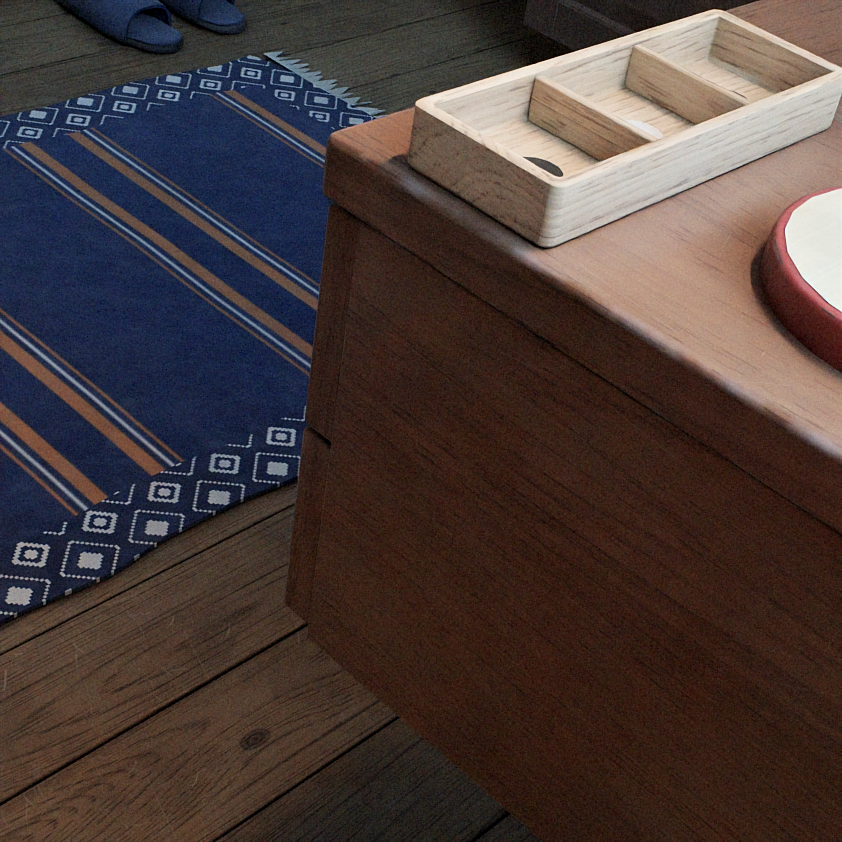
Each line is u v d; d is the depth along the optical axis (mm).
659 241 498
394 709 630
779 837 498
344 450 585
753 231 514
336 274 551
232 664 1341
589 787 559
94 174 1947
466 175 490
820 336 455
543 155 521
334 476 596
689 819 526
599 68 559
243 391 1640
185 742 1266
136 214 1887
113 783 1221
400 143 522
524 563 536
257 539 1472
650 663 510
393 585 597
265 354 1700
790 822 492
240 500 1502
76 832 1179
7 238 1797
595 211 489
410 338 533
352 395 568
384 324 540
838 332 449
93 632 1342
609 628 518
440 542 565
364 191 517
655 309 464
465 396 524
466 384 521
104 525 1439
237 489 1512
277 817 1221
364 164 512
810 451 427
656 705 516
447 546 563
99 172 1953
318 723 1305
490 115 524
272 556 1457
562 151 526
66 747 1239
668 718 514
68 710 1269
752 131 541
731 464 452
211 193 1957
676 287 476
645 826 545
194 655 1341
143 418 1576
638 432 473
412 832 1231
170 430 1568
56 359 1628
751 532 457
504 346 501
